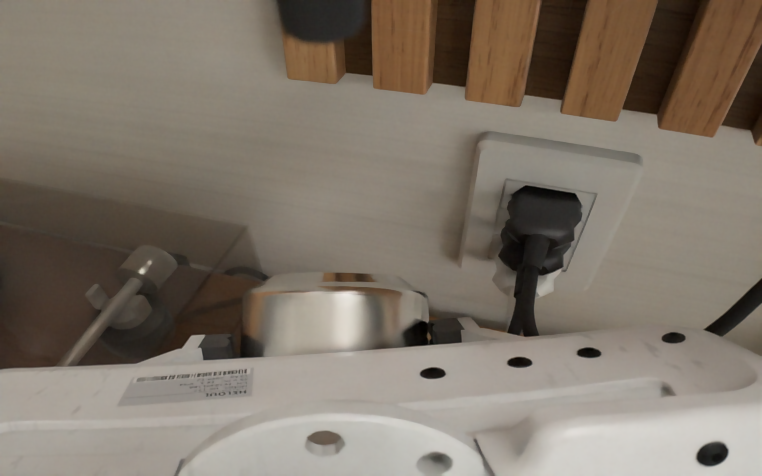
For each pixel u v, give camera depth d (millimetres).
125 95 349
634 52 216
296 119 328
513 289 317
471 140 306
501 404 126
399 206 362
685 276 340
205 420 123
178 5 285
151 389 137
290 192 380
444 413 124
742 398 99
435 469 102
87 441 116
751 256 312
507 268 322
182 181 402
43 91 366
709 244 315
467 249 356
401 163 333
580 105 243
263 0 271
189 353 186
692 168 279
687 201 296
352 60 272
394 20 235
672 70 231
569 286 357
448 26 245
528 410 122
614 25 210
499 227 334
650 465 94
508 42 229
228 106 334
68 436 118
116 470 100
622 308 380
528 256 272
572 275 348
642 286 358
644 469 94
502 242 343
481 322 438
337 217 387
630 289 363
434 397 128
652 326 161
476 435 109
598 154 282
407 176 340
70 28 316
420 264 402
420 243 384
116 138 384
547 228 282
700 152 270
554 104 274
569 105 244
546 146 287
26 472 99
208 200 411
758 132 230
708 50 206
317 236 409
